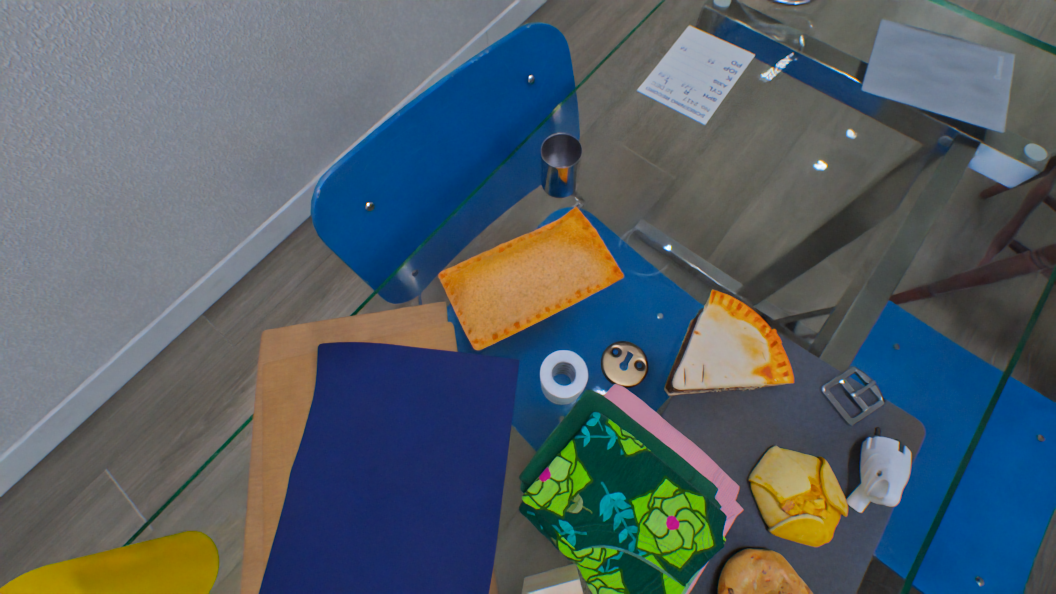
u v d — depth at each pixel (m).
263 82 1.040
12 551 1.092
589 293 0.485
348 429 0.441
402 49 1.305
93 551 1.085
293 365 0.466
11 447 1.087
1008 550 0.638
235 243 1.253
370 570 0.397
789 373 0.412
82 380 1.135
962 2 1.612
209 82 0.948
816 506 0.381
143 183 0.966
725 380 0.411
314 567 0.400
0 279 0.866
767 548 0.395
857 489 0.396
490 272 0.471
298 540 0.408
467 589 0.386
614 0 1.682
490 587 0.390
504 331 0.476
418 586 0.391
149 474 1.143
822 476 0.390
